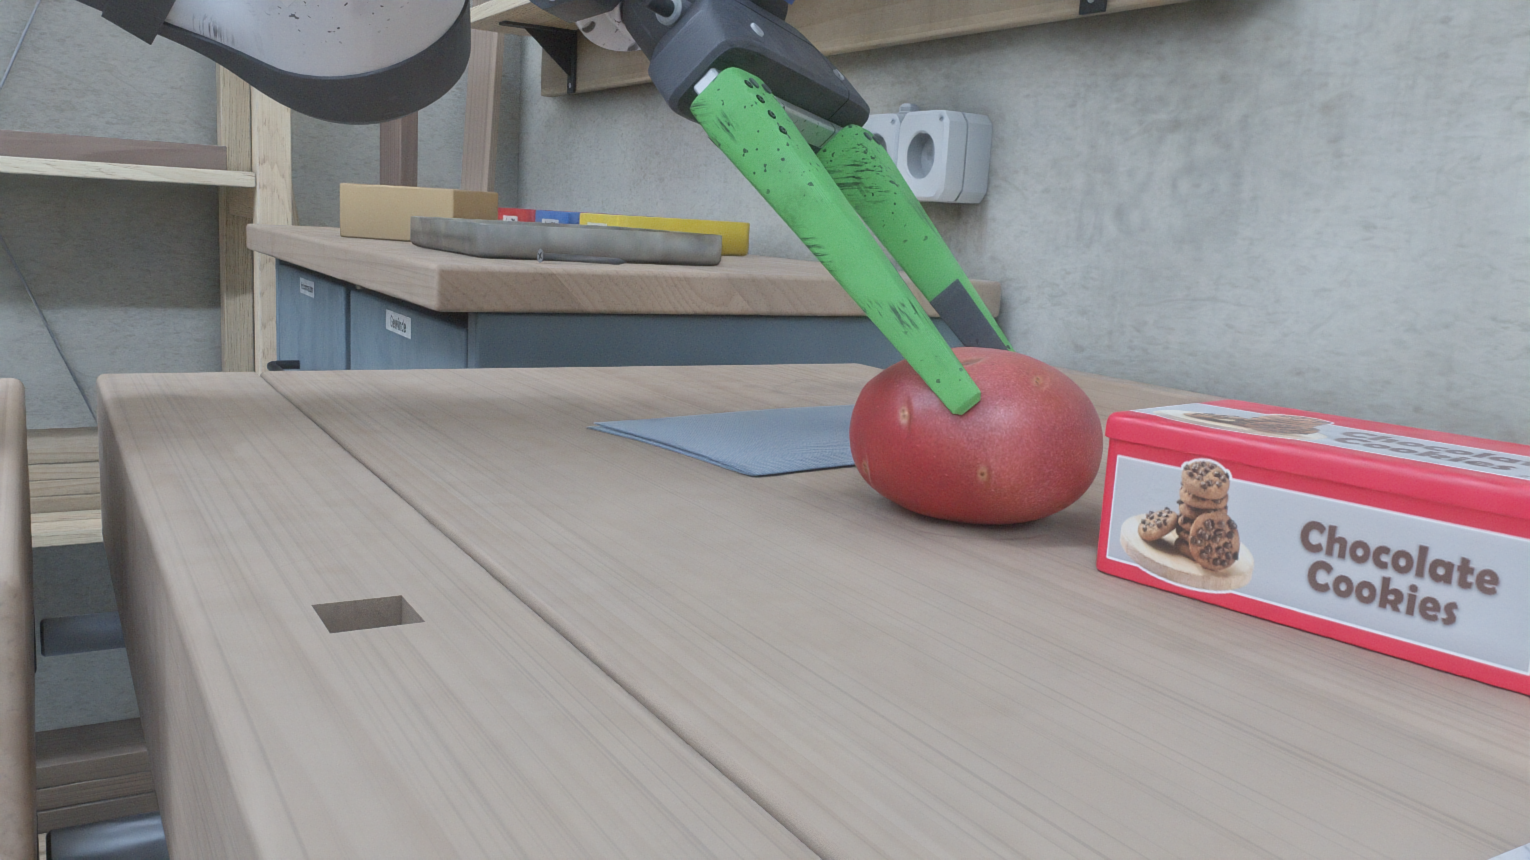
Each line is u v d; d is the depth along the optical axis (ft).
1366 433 1.137
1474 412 2.248
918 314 1.263
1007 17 3.082
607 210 5.581
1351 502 1.011
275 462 1.476
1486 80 2.206
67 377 5.655
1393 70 2.355
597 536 1.227
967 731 0.801
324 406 1.884
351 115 1.702
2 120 5.350
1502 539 0.928
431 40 1.668
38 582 5.745
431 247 3.206
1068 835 0.670
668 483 1.486
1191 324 2.790
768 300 2.898
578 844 0.630
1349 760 0.791
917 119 3.358
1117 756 0.776
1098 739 0.801
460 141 6.388
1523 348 2.169
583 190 5.813
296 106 1.698
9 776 1.029
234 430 1.656
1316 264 2.512
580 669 0.870
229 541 1.135
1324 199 2.491
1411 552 0.978
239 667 0.838
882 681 0.881
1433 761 0.797
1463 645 0.955
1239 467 1.082
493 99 6.167
